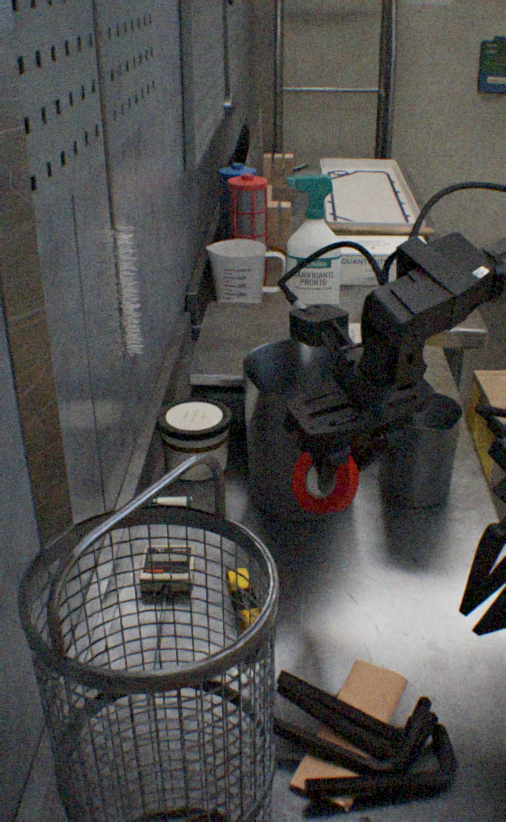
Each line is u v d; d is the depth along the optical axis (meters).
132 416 0.996
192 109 1.352
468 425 1.156
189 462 0.423
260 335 1.184
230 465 1.066
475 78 3.482
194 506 0.988
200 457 0.431
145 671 0.366
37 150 0.542
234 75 2.178
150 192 1.078
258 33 3.447
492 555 0.669
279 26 2.991
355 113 3.588
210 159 1.814
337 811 0.626
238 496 1.006
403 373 0.709
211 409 1.047
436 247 0.712
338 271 1.429
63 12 0.586
